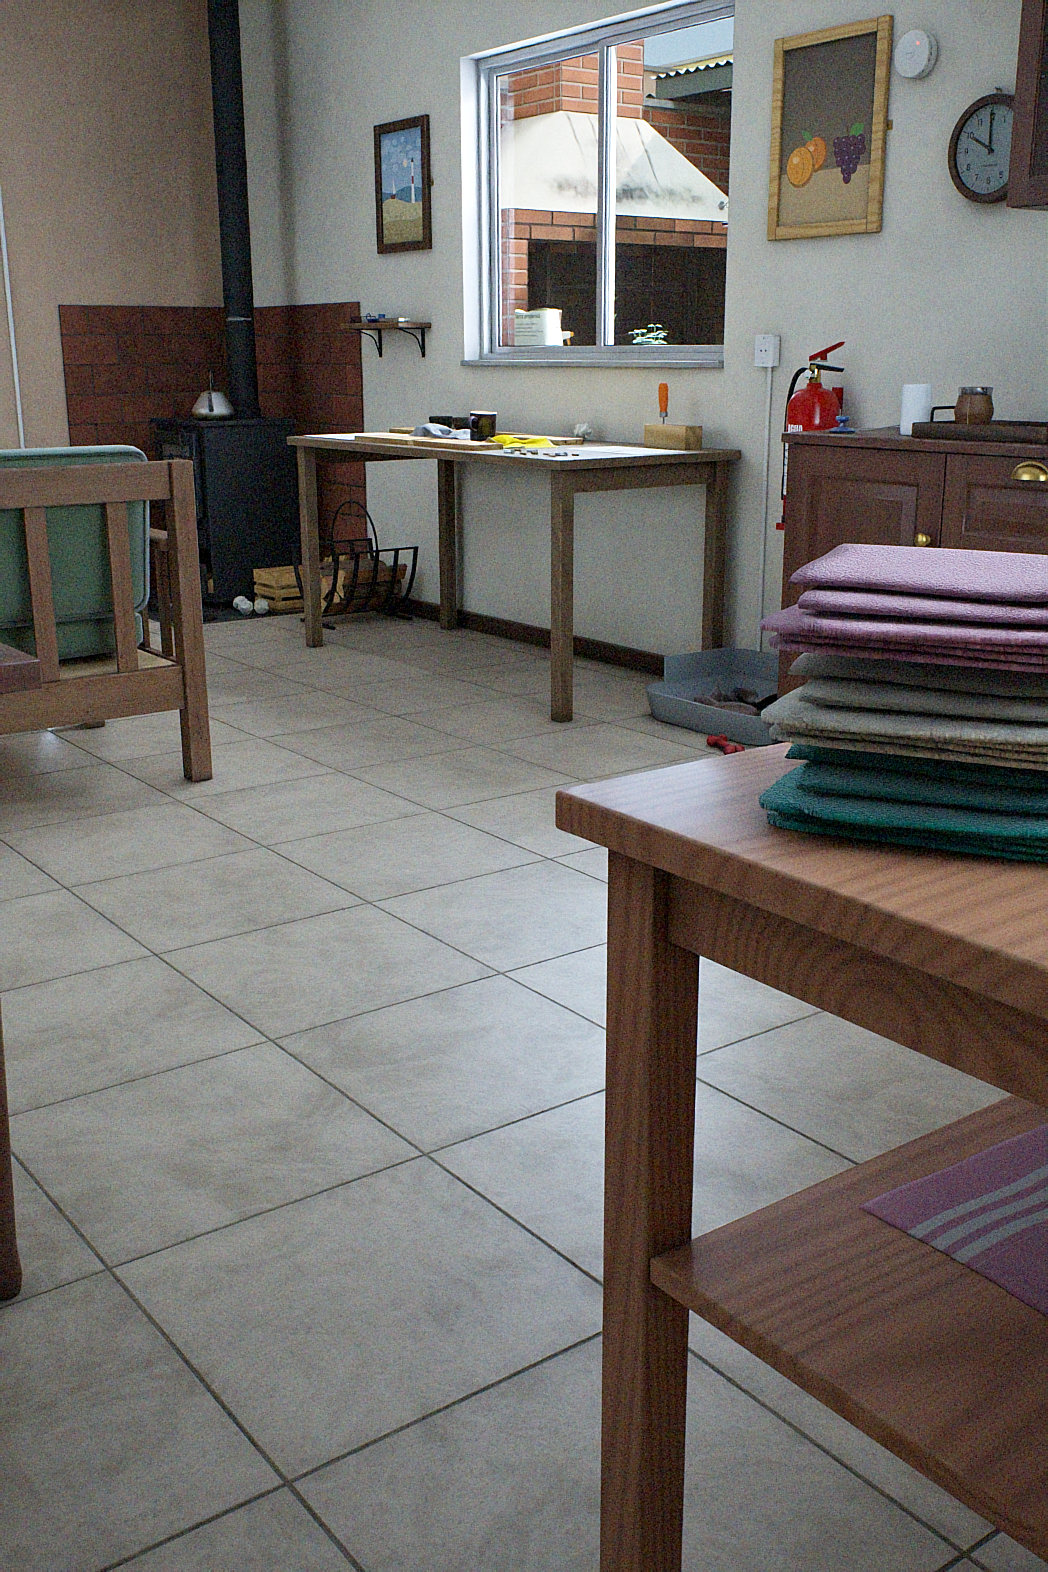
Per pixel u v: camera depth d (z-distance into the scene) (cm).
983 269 387.2
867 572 95.4
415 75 568.7
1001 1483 88.3
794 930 94.1
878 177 405.8
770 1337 101.5
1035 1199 117.8
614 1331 115.0
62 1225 191.5
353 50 598.8
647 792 104.4
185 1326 171.6
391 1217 193.0
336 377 649.5
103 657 392.1
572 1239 188.0
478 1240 187.9
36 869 323.8
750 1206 195.2
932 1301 105.3
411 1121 217.1
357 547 659.3
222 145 624.5
